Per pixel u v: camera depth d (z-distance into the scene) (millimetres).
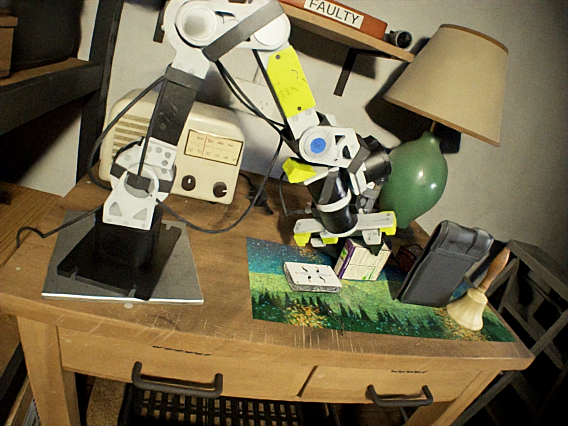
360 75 918
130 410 790
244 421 1024
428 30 881
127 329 393
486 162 1097
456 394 630
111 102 859
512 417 1429
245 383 511
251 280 540
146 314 410
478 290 603
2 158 872
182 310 437
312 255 669
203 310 450
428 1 845
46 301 367
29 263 407
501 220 1223
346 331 501
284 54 380
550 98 1019
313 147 433
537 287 1050
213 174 690
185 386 499
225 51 358
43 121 849
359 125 983
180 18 334
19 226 655
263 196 766
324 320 507
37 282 386
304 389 539
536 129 1066
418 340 529
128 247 443
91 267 423
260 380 512
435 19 869
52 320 374
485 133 695
